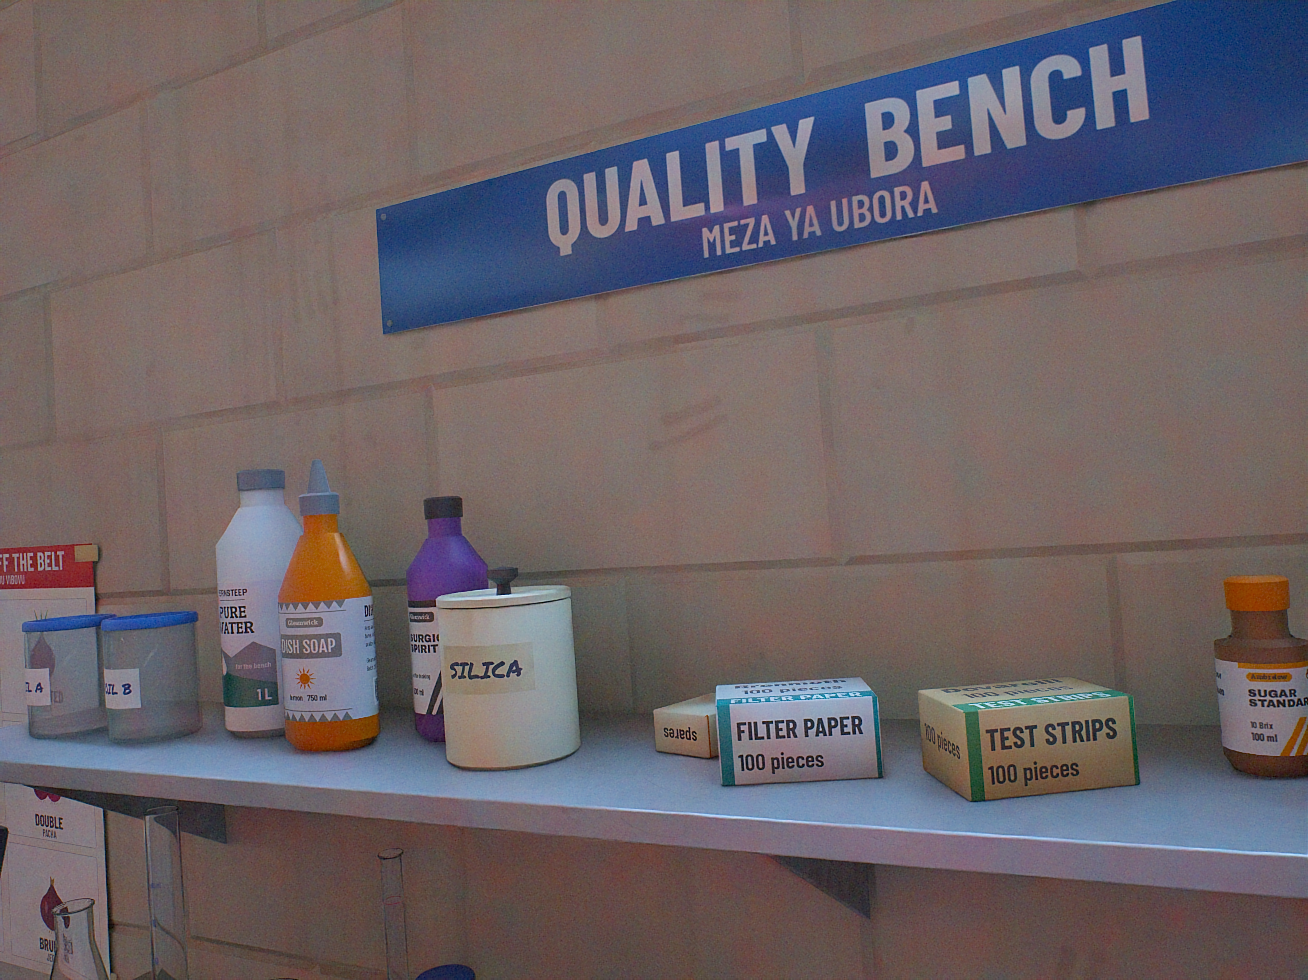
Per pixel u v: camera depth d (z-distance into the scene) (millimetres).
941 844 475
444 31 933
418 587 769
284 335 1023
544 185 875
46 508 1200
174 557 1097
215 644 1066
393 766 695
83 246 1171
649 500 834
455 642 673
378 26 970
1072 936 686
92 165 1164
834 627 763
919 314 735
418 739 783
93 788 757
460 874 924
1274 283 634
